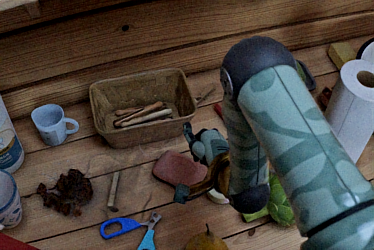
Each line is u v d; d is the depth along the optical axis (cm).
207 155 66.2
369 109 69.5
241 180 51.7
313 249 29.3
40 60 81.7
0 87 82.4
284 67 37.2
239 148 47.9
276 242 74.7
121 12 80.8
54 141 85.2
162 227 76.1
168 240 74.5
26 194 79.0
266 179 52.9
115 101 90.8
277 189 72.0
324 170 31.0
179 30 89.7
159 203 79.2
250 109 37.1
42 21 75.2
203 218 77.6
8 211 67.2
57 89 89.1
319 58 106.3
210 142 67.2
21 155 82.4
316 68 103.9
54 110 86.4
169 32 89.1
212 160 65.1
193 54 96.5
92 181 81.6
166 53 93.3
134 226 75.1
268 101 35.7
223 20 91.9
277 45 38.5
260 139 36.5
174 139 88.7
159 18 85.3
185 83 87.5
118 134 80.3
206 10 88.1
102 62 88.4
